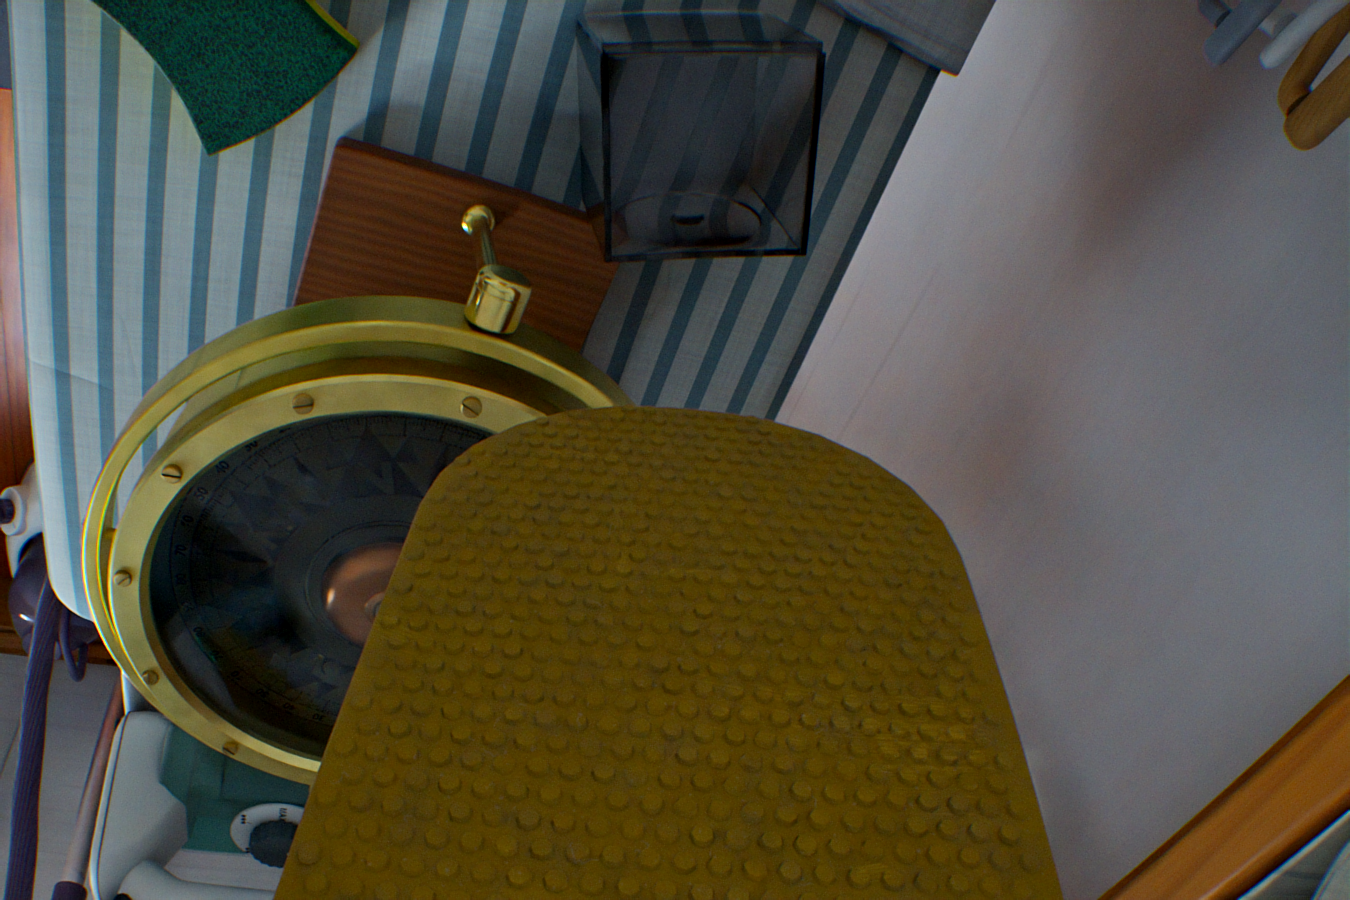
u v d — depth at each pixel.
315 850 0.108
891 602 0.143
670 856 0.109
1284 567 0.350
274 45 0.283
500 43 0.314
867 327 0.713
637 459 0.169
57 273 0.359
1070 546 0.486
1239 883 0.207
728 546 0.151
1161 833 0.407
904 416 0.657
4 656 1.426
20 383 1.237
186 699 0.368
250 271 0.375
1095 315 0.468
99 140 0.319
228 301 0.384
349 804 0.113
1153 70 0.418
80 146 0.320
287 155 0.338
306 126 0.330
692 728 0.124
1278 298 0.352
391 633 0.135
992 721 0.125
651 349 0.427
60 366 0.394
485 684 0.128
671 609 0.139
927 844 0.111
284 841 0.576
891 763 0.120
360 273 0.369
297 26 0.279
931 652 0.134
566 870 0.108
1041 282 0.513
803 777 0.118
